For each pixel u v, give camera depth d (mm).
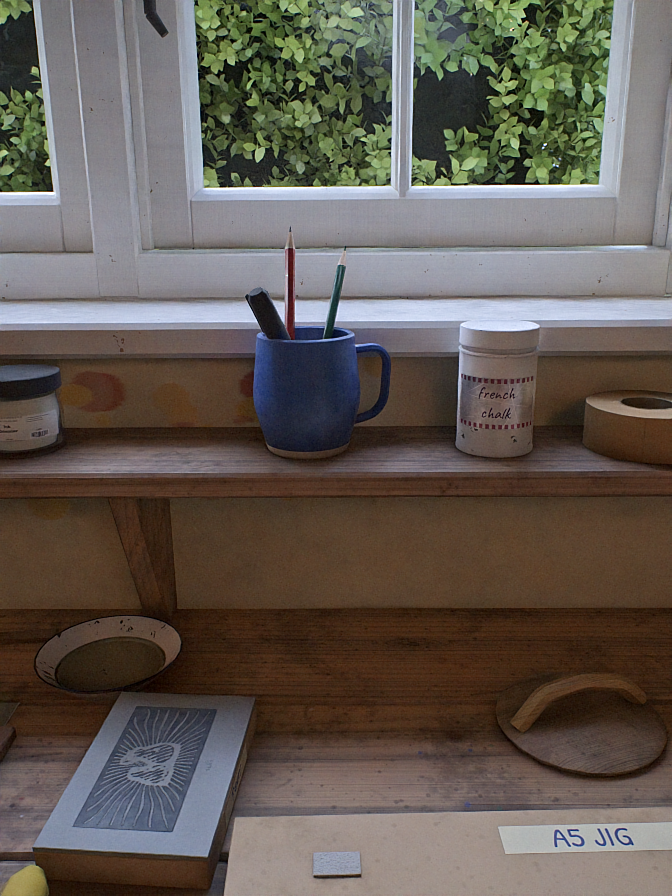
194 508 749
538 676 635
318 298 824
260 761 556
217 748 533
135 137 795
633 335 669
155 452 648
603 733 565
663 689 633
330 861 433
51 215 834
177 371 710
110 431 707
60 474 600
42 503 749
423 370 708
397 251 826
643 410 621
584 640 703
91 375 712
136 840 457
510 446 625
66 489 601
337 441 628
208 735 546
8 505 750
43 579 773
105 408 721
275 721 598
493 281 818
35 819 505
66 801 487
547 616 744
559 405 716
